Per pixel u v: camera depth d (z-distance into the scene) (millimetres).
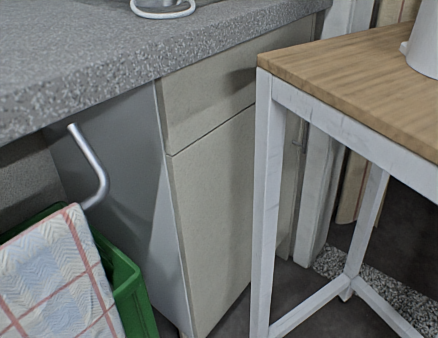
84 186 865
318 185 1030
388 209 1511
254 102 700
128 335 616
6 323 278
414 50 433
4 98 276
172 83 484
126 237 837
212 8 535
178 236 651
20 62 334
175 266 724
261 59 460
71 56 348
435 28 395
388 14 897
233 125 656
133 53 367
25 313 291
